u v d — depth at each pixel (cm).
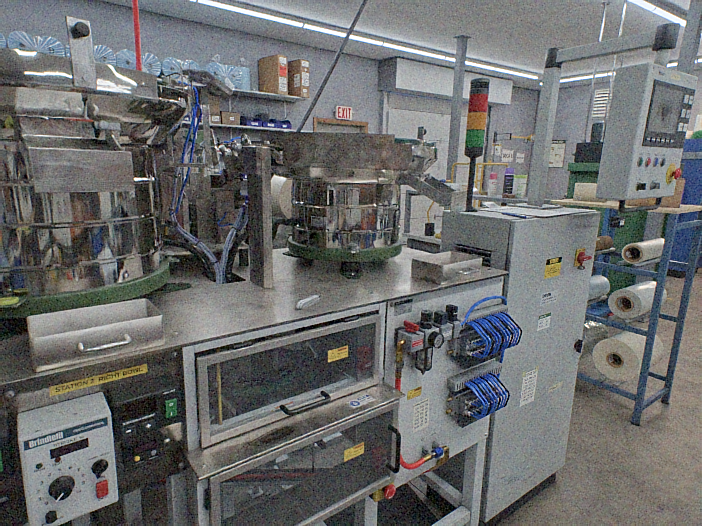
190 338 88.1
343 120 690.7
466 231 166.1
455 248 171.2
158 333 83.7
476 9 473.2
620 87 145.6
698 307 490.3
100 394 79.6
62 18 466.9
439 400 142.5
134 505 158.0
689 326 431.2
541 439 192.0
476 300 144.1
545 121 184.2
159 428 82.5
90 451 73.6
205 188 162.5
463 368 140.8
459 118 595.4
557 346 184.7
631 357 267.4
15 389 73.1
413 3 458.2
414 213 816.9
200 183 166.2
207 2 453.8
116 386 82.2
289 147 118.1
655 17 498.6
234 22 537.5
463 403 143.7
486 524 183.4
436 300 132.1
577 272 182.6
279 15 499.3
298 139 120.4
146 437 86.2
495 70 775.0
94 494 75.4
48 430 69.5
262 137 127.9
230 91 99.5
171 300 111.1
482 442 164.1
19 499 76.7
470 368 149.5
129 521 158.1
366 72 701.1
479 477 167.5
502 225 153.5
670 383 286.1
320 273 140.9
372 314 117.9
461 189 328.1
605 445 244.7
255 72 595.4
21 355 79.7
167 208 139.0
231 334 91.3
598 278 302.7
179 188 140.0
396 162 118.2
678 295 533.7
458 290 137.5
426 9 475.1
